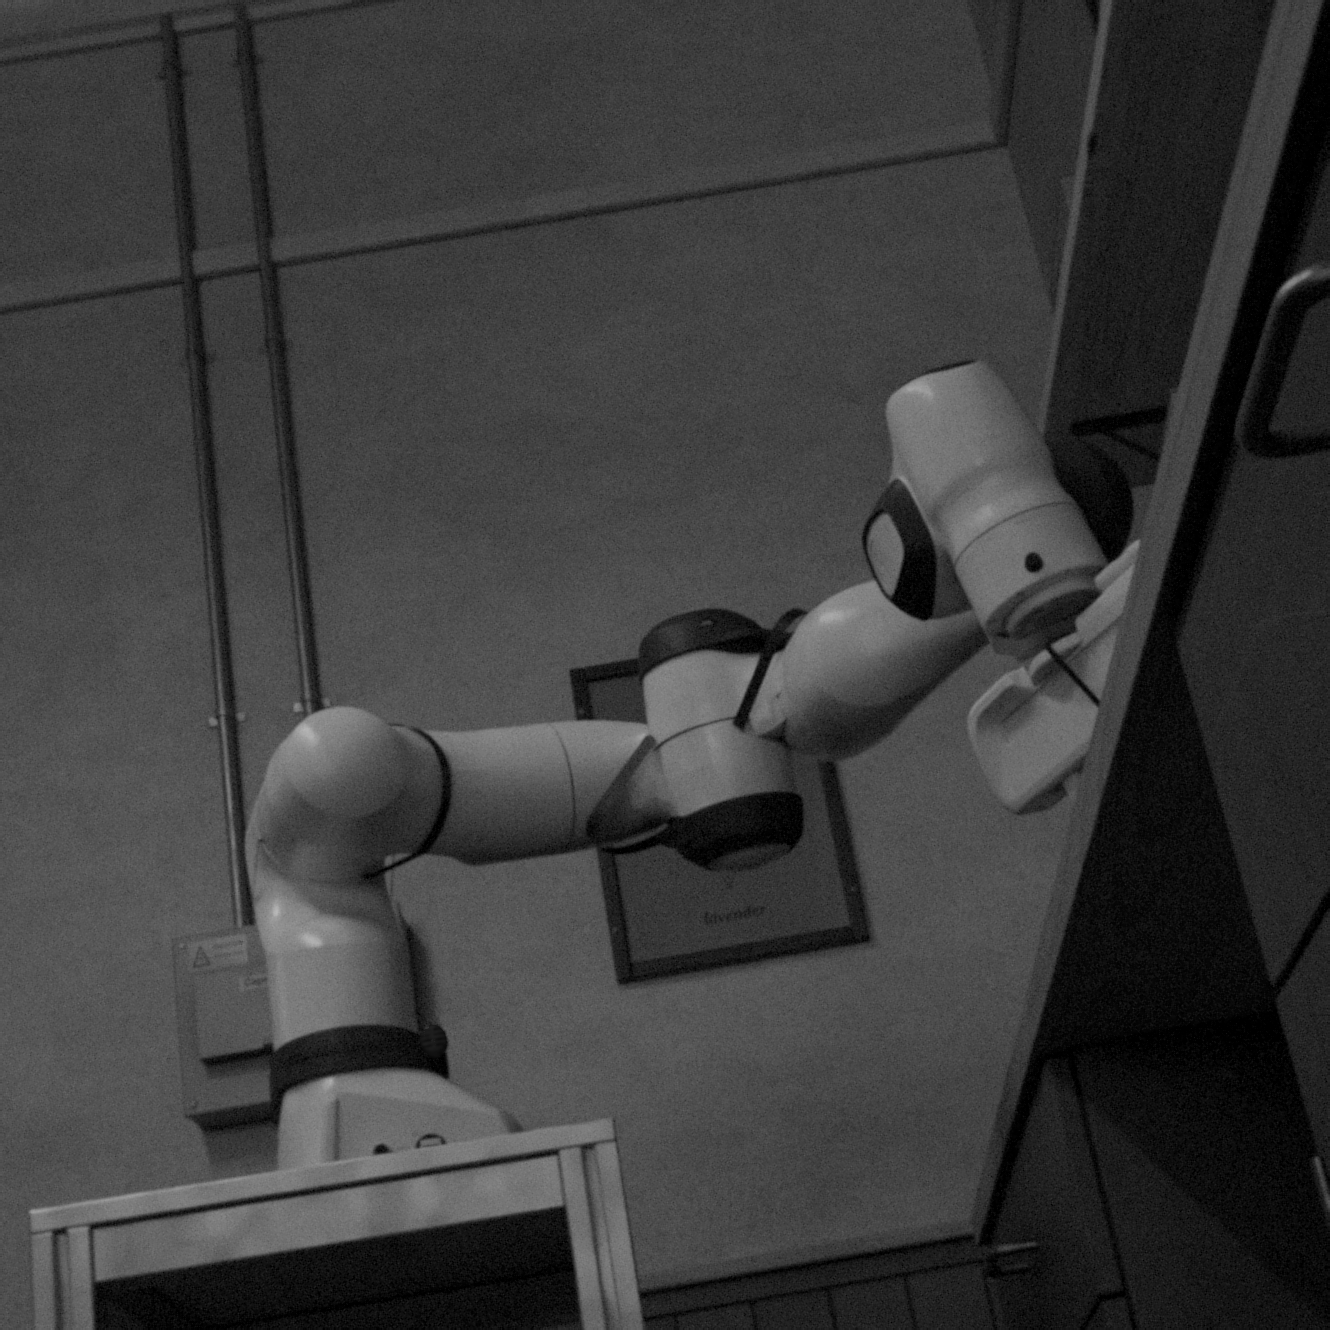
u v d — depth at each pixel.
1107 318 2.326
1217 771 1.041
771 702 1.861
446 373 3.502
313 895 1.863
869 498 3.372
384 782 1.783
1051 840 3.137
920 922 3.099
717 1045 3.044
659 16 3.765
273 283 3.559
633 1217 2.957
